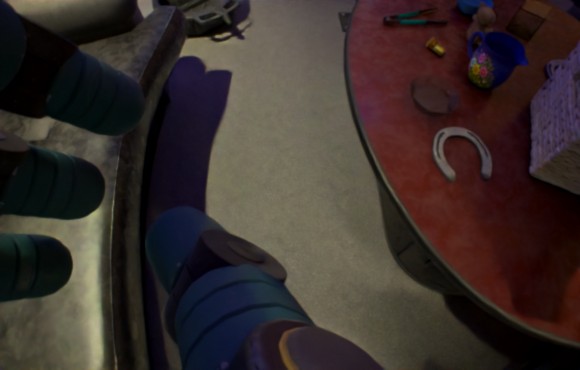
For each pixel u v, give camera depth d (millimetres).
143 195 1144
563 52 785
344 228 1115
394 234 965
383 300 1000
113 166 753
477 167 619
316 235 1106
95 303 596
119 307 617
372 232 1106
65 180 101
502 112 685
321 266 1057
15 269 98
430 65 753
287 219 1135
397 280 1027
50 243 114
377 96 706
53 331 570
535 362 788
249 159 1249
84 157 752
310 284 1031
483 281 516
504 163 623
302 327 60
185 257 99
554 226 556
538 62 765
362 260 1062
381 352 926
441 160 619
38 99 83
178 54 1072
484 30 737
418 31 814
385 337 946
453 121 673
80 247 649
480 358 901
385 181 611
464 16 852
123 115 108
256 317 65
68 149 764
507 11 870
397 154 636
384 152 639
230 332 62
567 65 571
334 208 1150
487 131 660
